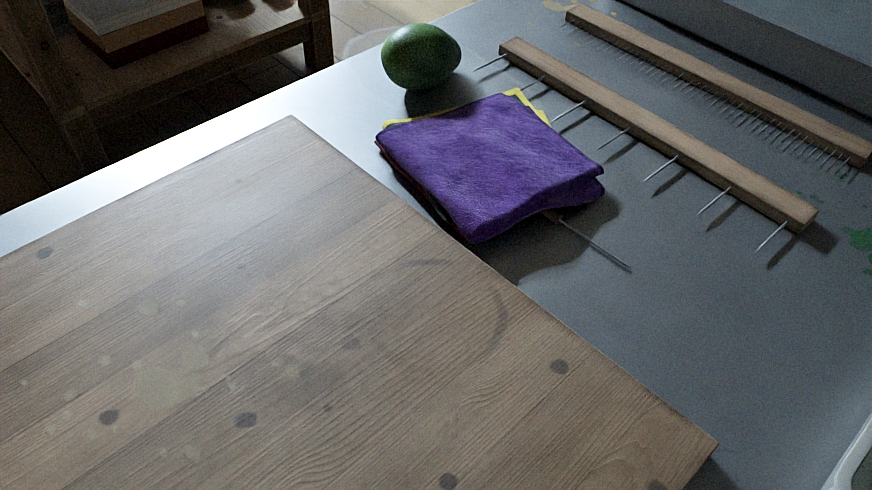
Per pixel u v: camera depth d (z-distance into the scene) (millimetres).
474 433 362
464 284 432
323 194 485
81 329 397
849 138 563
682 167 546
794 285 464
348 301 419
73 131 1669
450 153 511
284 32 1982
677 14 690
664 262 474
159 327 400
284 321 407
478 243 479
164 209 468
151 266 432
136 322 402
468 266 443
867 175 549
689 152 541
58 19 1834
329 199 481
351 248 450
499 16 702
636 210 509
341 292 424
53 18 1823
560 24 696
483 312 418
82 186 503
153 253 440
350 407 370
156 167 521
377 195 486
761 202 508
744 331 435
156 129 1928
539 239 484
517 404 375
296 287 425
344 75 617
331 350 394
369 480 342
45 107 1979
